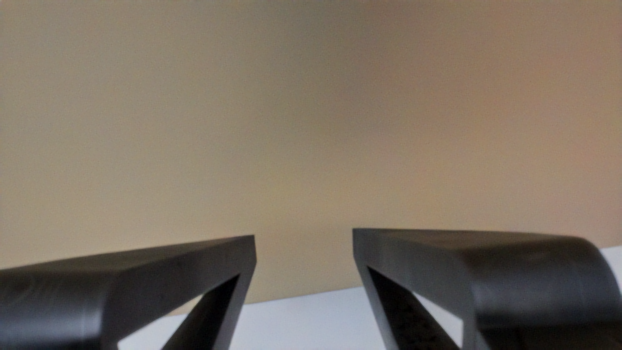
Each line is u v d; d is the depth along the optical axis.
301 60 0.072
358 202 0.132
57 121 0.078
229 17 0.062
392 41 0.071
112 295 0.051
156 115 0.080
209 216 0.126
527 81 0.086
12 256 0.133
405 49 0.073
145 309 0.059
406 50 0.073
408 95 0.085
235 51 0.068
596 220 0.189
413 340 0.087
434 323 0.091
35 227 0.117
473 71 0.081
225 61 0.070
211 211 0.123
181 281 0.072
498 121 0.099
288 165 0.105
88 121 0.079
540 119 0.101
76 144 0.085
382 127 0.095
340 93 0.082
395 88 0.083
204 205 0.119
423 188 0.129
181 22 0.062
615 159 0.129
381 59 0.075
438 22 0.068
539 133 0.107
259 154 0.098
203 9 0.060
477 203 0.148
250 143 0.093
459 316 0.054
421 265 0.067
